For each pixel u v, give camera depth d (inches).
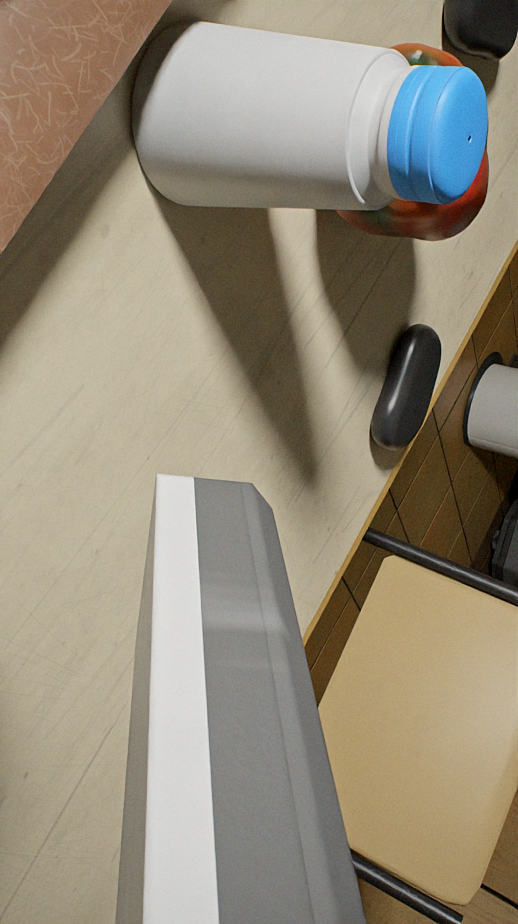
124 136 10.84
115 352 11.80
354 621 99.48
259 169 10.25
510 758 34.19
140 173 11.26
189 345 13.13
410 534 107.10
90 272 11.00
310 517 18.22
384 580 38.04
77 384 11.36
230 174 10.54
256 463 15.76
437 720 35.37
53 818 13.58
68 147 9.10
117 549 13.04
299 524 17.89
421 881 33.37
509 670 35.38
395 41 15.72
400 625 37.15
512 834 110.72
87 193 10.59
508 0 17.69
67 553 12.12
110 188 10.89
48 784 13.23
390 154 9.38
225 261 13.30
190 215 12.32
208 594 2.08
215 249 13.01
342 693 36.71
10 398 10.48
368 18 14.76
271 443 16.01
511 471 138.50
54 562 11.95
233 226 13.22
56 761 13.23
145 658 2.11
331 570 19.90
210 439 14.30
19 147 8.59
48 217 10.19
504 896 106.99
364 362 18.33
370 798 34.92
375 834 34.39
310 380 16.58
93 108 9.24
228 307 13.70
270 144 9.94
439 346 19.82
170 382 12.99
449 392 104.72
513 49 20.34
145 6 9.45
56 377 11.01
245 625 1.99
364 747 35.70
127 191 11.15
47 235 10.26
